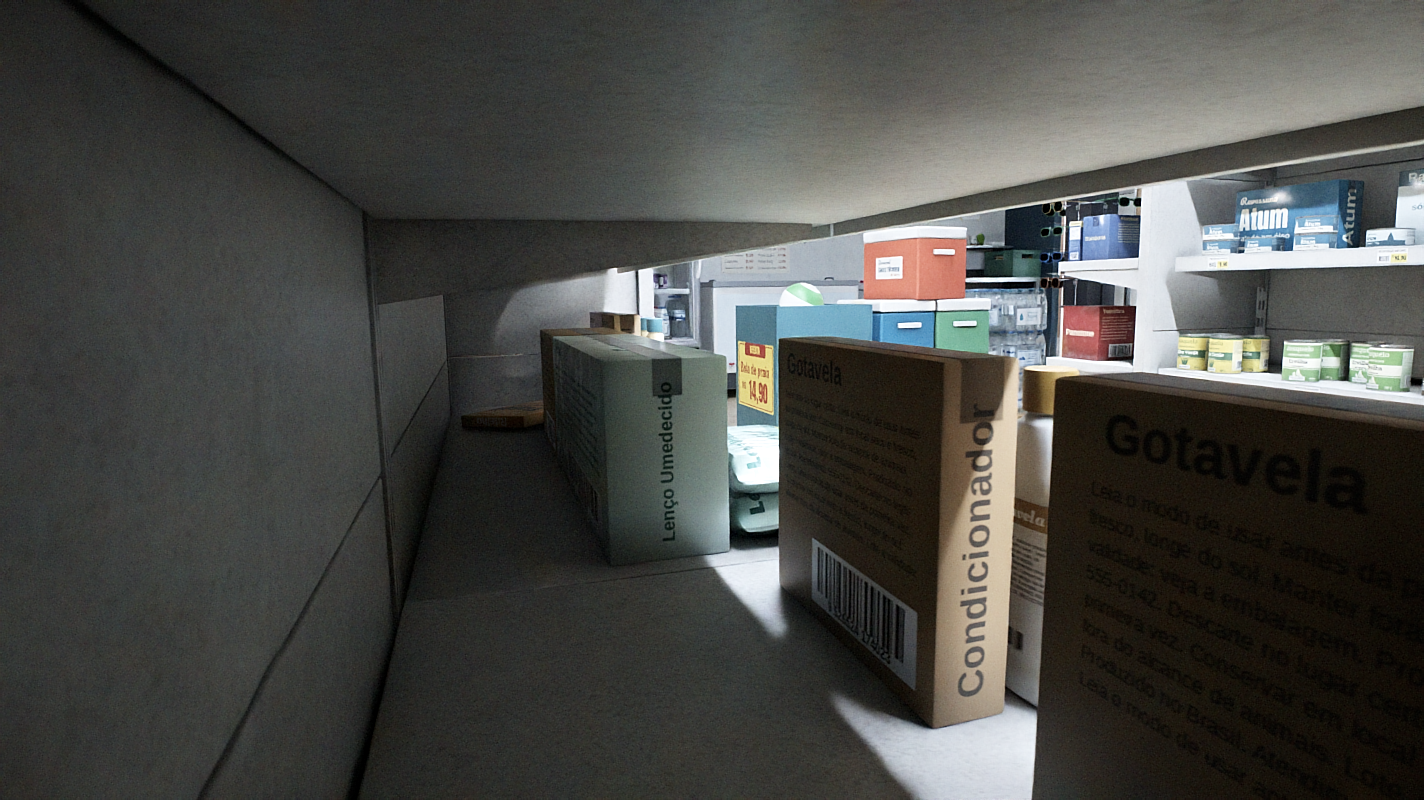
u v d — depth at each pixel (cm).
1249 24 14.8
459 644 47.2
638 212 48.9
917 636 37.9
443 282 51.0
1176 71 18.1
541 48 16.0
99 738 13.1
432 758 35.3
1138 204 715.7
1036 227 663.3
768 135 25.5
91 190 14.0
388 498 50.9
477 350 151.8
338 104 20.2
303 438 29.7
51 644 11.9
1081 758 27.2
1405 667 17.0
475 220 51.1
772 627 49.1
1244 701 21.0
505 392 154.5
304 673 27.5
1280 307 205.1
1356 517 18.0
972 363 35.0
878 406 40.5
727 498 62.8
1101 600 26.0
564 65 17.3
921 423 36.6
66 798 11.9
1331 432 18.4
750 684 41.9
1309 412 19.1
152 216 16.7
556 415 94.7
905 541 38.6
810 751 35.6
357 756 36.0
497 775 34.0
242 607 21.3
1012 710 38.6
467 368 151.6
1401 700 17.1
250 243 24.1
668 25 14.8
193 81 17.5
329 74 17.4
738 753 35.5
